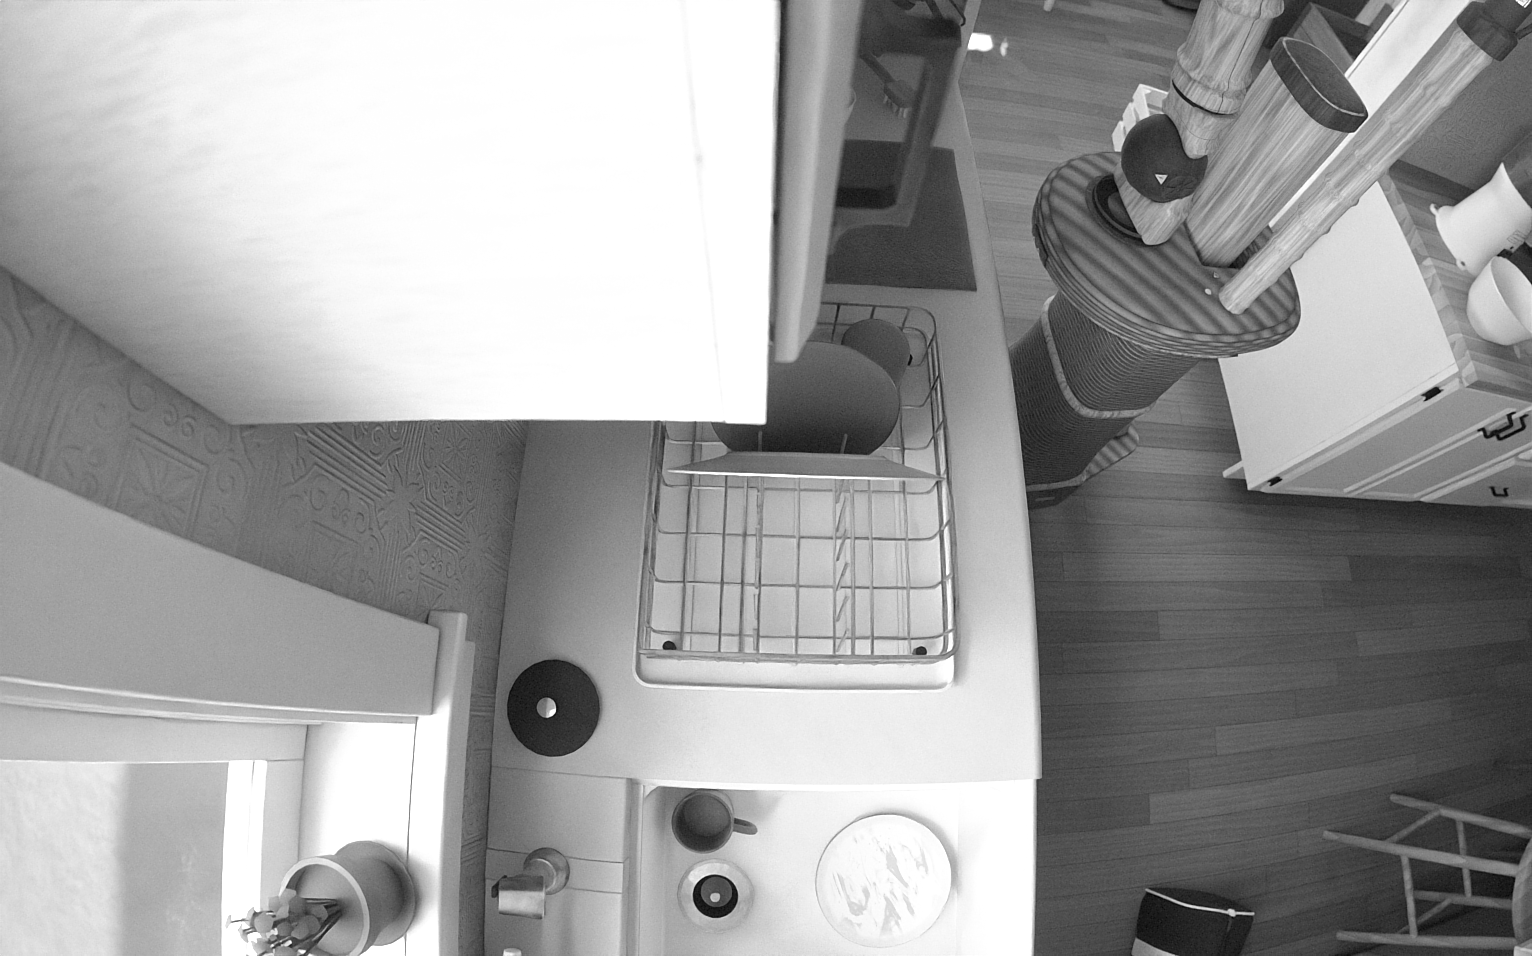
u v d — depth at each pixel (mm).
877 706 717
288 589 346
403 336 234
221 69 112
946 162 948
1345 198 541
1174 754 1551
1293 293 793
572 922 642
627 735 705
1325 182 553
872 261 884
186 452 277
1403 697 1578
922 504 782
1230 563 1708
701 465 567
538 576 756
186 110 120
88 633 202
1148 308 769
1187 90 586
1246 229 749
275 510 353
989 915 746
